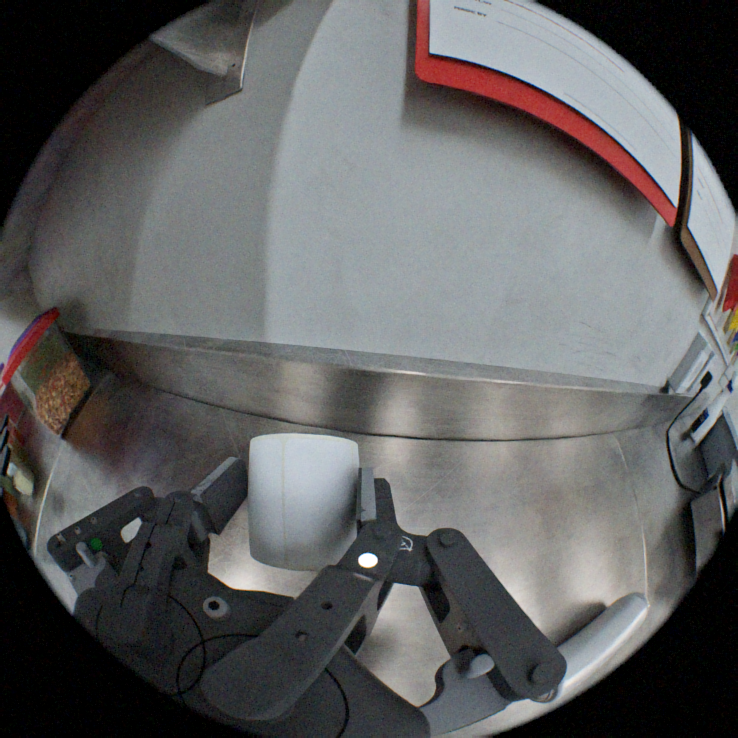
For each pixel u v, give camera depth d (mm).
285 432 238
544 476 197
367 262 141
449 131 78
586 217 88
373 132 84
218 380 213
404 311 164
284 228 127
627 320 127
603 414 197
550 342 163
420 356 191
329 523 77
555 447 224
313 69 51
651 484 133
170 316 184
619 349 151
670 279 77
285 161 96
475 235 119
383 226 124
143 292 163
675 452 147
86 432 159
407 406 205
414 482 204
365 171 101
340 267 145
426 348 185
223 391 227
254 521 75
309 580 127
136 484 146
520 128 64
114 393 231
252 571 123
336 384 194
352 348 192
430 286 148
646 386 171
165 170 83
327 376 188
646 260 83
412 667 60
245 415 248
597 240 95
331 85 61
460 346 179
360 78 57
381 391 194
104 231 102
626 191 57
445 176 98
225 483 77
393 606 113
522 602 95
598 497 158
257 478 85
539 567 119
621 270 101
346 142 89
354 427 240
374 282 150
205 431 223
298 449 90
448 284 145
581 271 115
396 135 84
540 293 136
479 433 230
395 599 118
